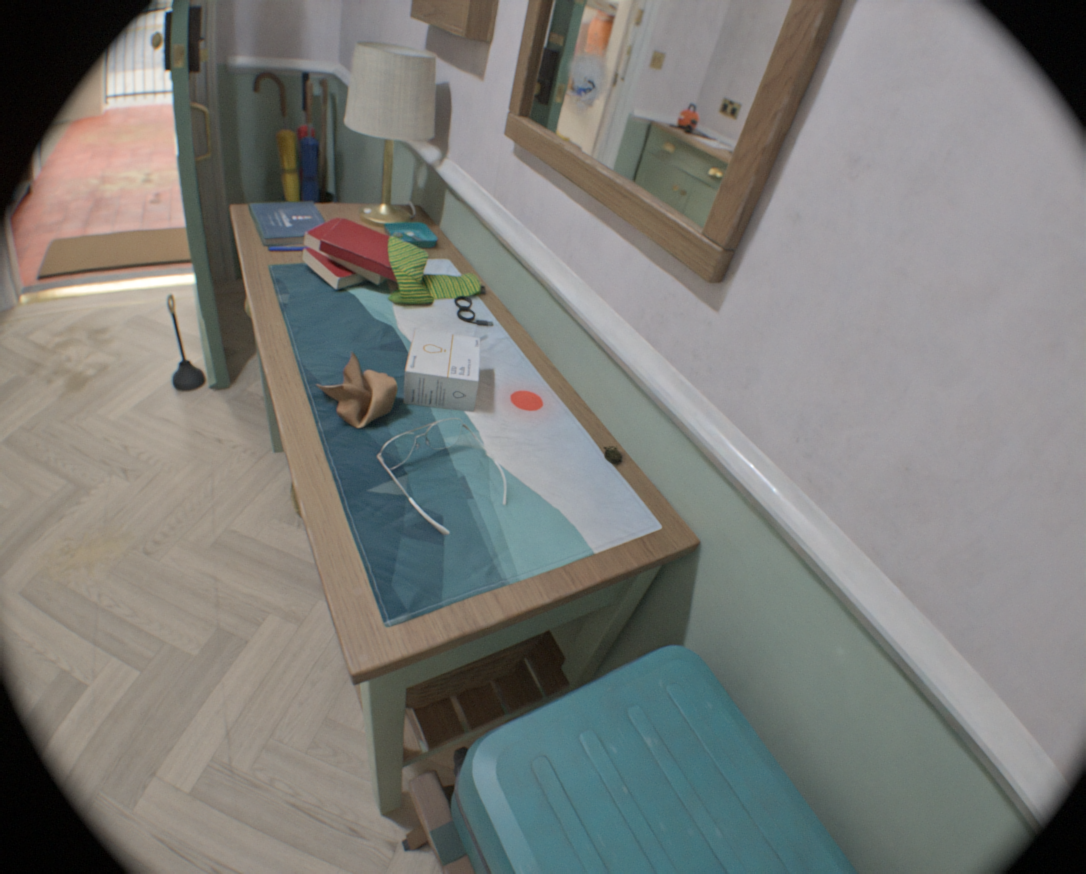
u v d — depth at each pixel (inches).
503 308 44.52
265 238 42.57
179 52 44.61
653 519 30.45
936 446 18.70
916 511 19.76
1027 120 13.74
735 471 26.02
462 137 46.28
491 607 23.90
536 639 36.93
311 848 38.31
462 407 33.15
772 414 24.74
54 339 71.41
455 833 26.39
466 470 29.71
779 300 23.24
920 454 19.27
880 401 20.25
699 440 27.77
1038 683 16.50
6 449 55.63
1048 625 16.09
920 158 17.00
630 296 31.58
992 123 14.72
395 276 39.31
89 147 129.34
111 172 118.63
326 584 22.71
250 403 72.43
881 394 20.16
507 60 37.72
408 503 27.03
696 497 30.09
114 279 85.87
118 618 46.80
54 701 39.24
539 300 40.44
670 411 29.29
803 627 25.38
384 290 42.00
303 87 74.84
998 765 17.07
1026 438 16.03
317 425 29.45
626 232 30.78
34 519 50.86
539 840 19.88
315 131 84.50
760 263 23.67
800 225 21.60
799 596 25.29
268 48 72.36
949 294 17.29
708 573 30.43
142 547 52.85
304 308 37.56
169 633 47.40
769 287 23.53
